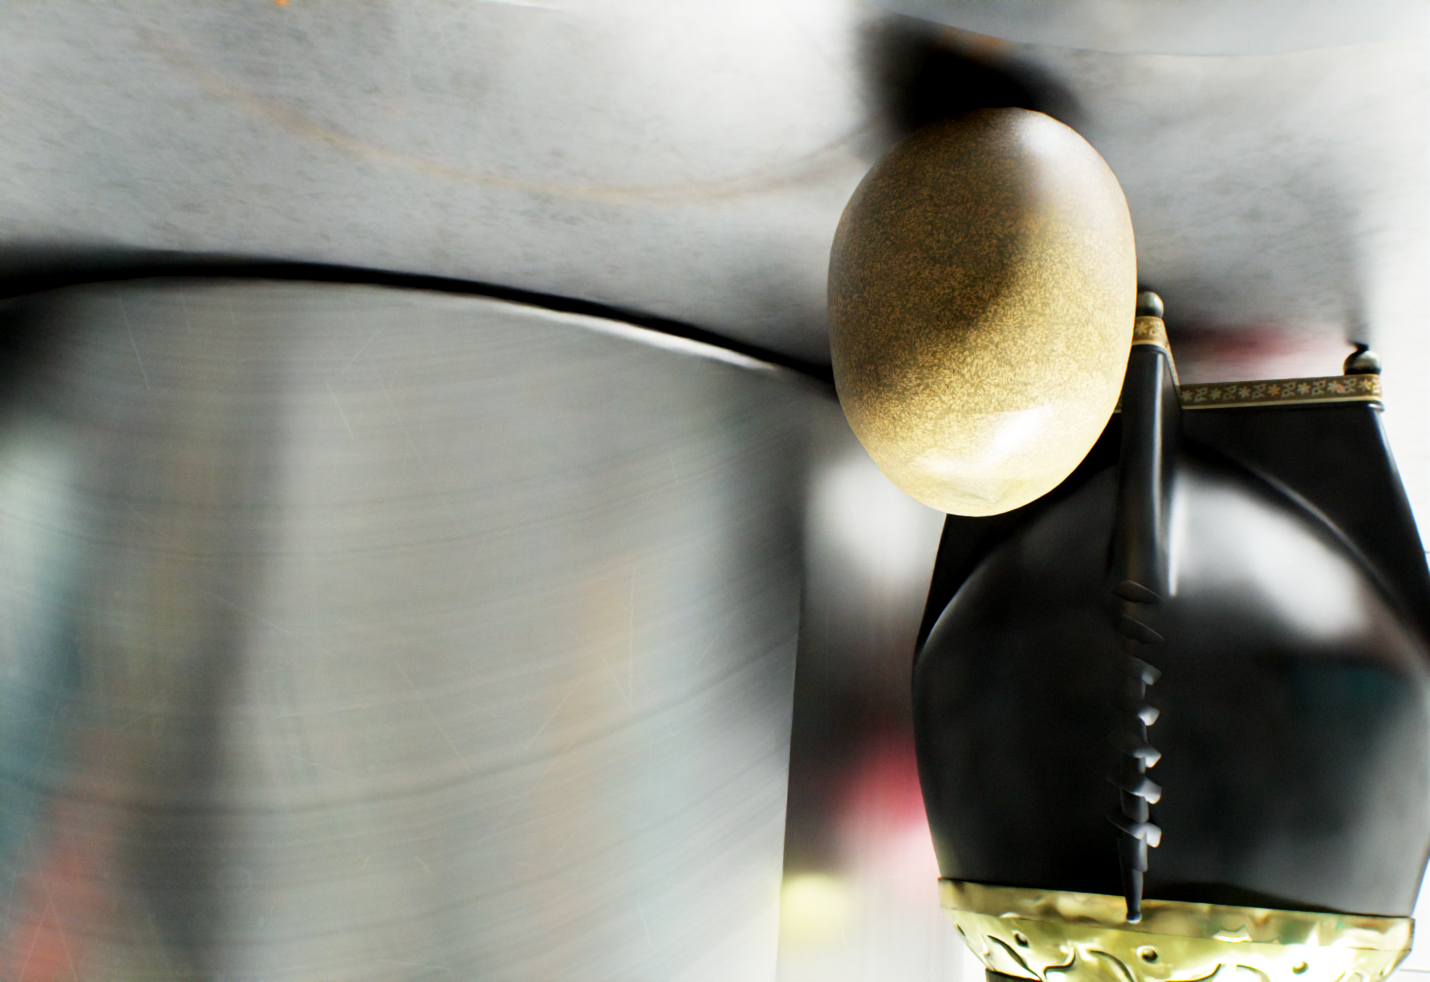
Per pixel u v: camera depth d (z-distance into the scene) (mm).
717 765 238
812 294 234
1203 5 146
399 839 215
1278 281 214
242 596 223
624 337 245
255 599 223
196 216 223
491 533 230
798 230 210
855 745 260
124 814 216
